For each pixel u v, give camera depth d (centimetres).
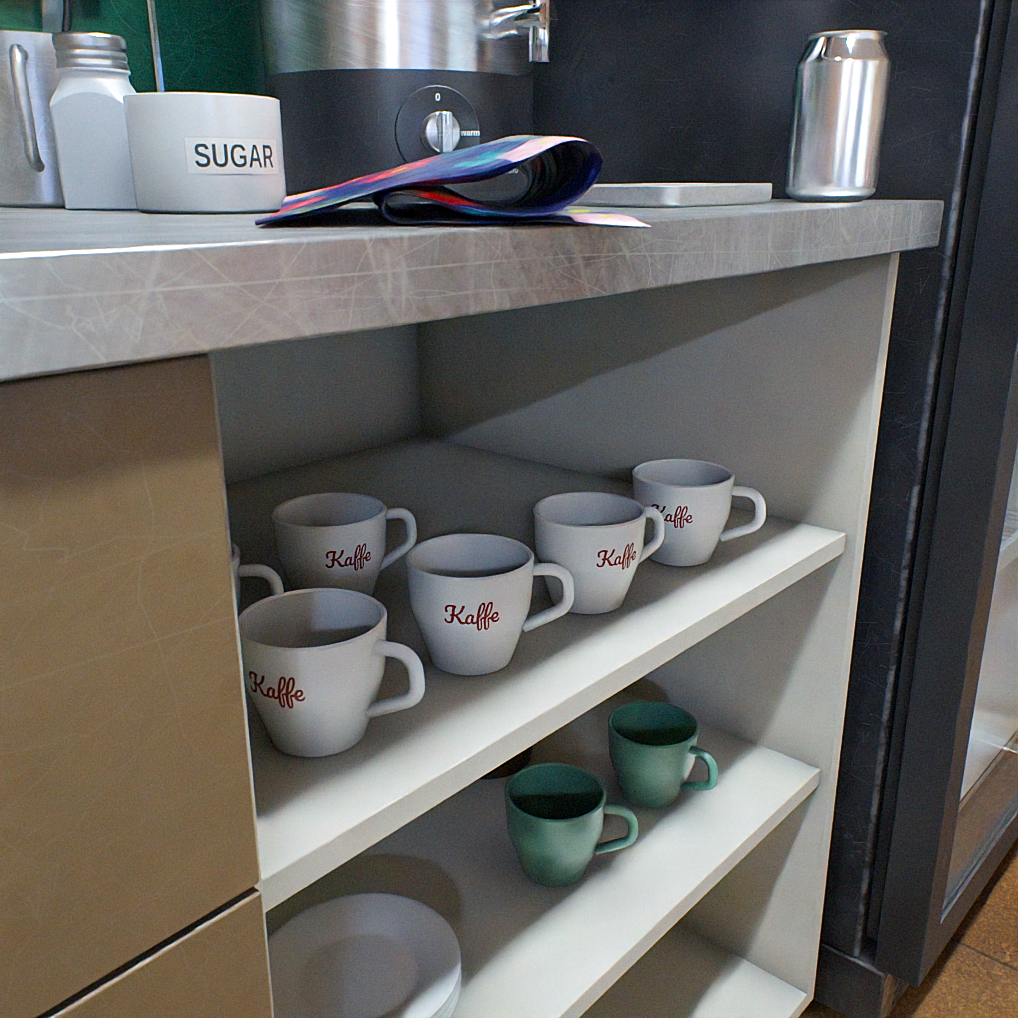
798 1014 103.9
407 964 69.9
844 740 104.5
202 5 93.3
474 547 67.6
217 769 38.7
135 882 37.0
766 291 88.8
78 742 34.1
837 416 87.2
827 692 94.4
